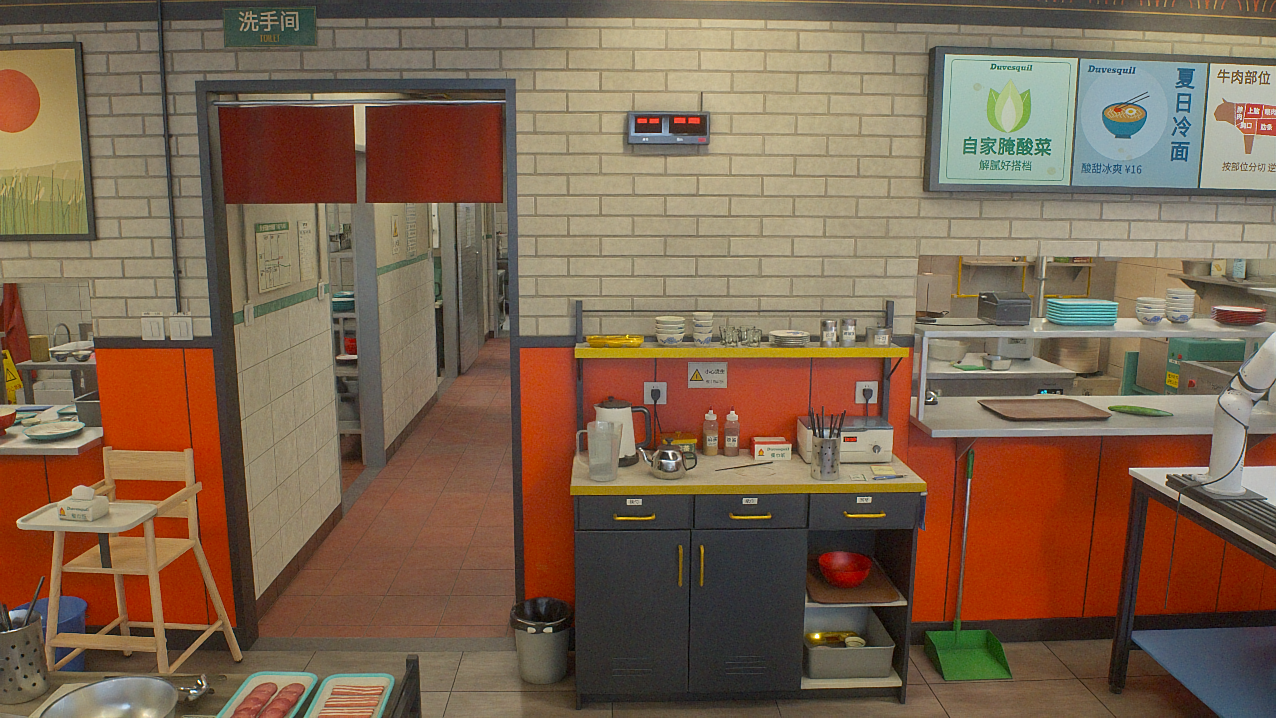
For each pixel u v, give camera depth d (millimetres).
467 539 4863
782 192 3366
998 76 3245
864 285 3436
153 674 1787
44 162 3252
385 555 4632
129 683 1593
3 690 1652
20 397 7023
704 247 3394
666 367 3469
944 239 3417
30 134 3233
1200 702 3224
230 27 3199
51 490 3483
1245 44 3319
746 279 3419
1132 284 7562
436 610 4013
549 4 3225
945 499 3597
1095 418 3428
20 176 3258
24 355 7386
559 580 3608
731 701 3287
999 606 3687
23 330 7371
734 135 3328
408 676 1789
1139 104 3276
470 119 3347
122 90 3229
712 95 3297
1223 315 3575
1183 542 3664
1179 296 3560
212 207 3310
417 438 6909
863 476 3155
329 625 3858
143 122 3254
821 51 3284
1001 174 3307
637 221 3370
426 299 7673
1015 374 5374
